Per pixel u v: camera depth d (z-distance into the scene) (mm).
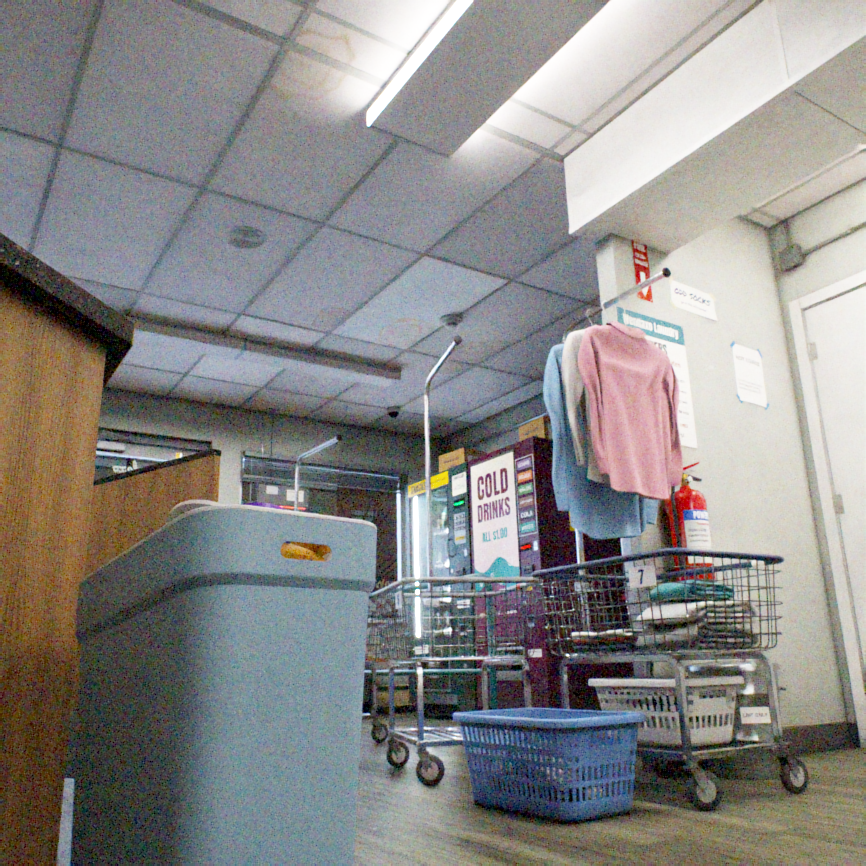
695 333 3548
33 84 2973
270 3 2637
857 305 3658
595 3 2548
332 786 830
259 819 767
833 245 3798
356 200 3767
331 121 3217
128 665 860
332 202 3780
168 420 6362
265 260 4297
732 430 3520
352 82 3006
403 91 2918
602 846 1734
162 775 772
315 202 3776
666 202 3180
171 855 739
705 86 2848
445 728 3215
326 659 850
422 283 4607
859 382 3603
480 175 3595
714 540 3263
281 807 785
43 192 3645
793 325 3913
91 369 1183
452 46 2711
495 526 5465
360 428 7328
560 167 3557
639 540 3036
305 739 816
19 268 1004
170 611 805
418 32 2775
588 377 2655
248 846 754
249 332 5216
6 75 2924
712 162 2930
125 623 879
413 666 2824
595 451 2596
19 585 1004
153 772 786
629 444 2664
